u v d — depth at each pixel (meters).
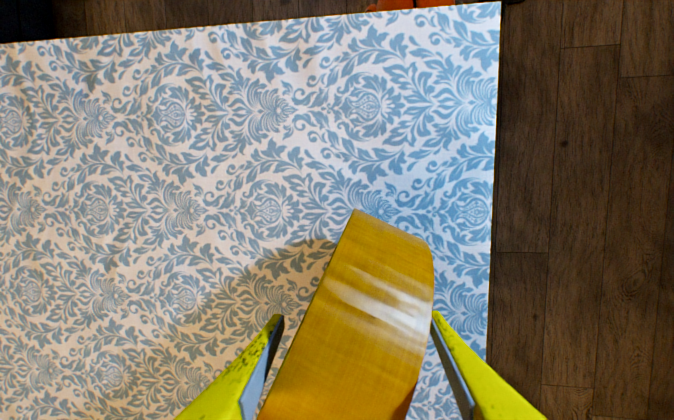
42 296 0.243
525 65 0.907
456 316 0.199
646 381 0.950
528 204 0.946
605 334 0.953
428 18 0.183
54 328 0.245
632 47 0.864
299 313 0.214
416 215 0.196
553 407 0.999
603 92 0.886
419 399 0.208
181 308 0.227
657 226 0.902
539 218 0.945
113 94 0.217
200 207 0.216
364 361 0.082
